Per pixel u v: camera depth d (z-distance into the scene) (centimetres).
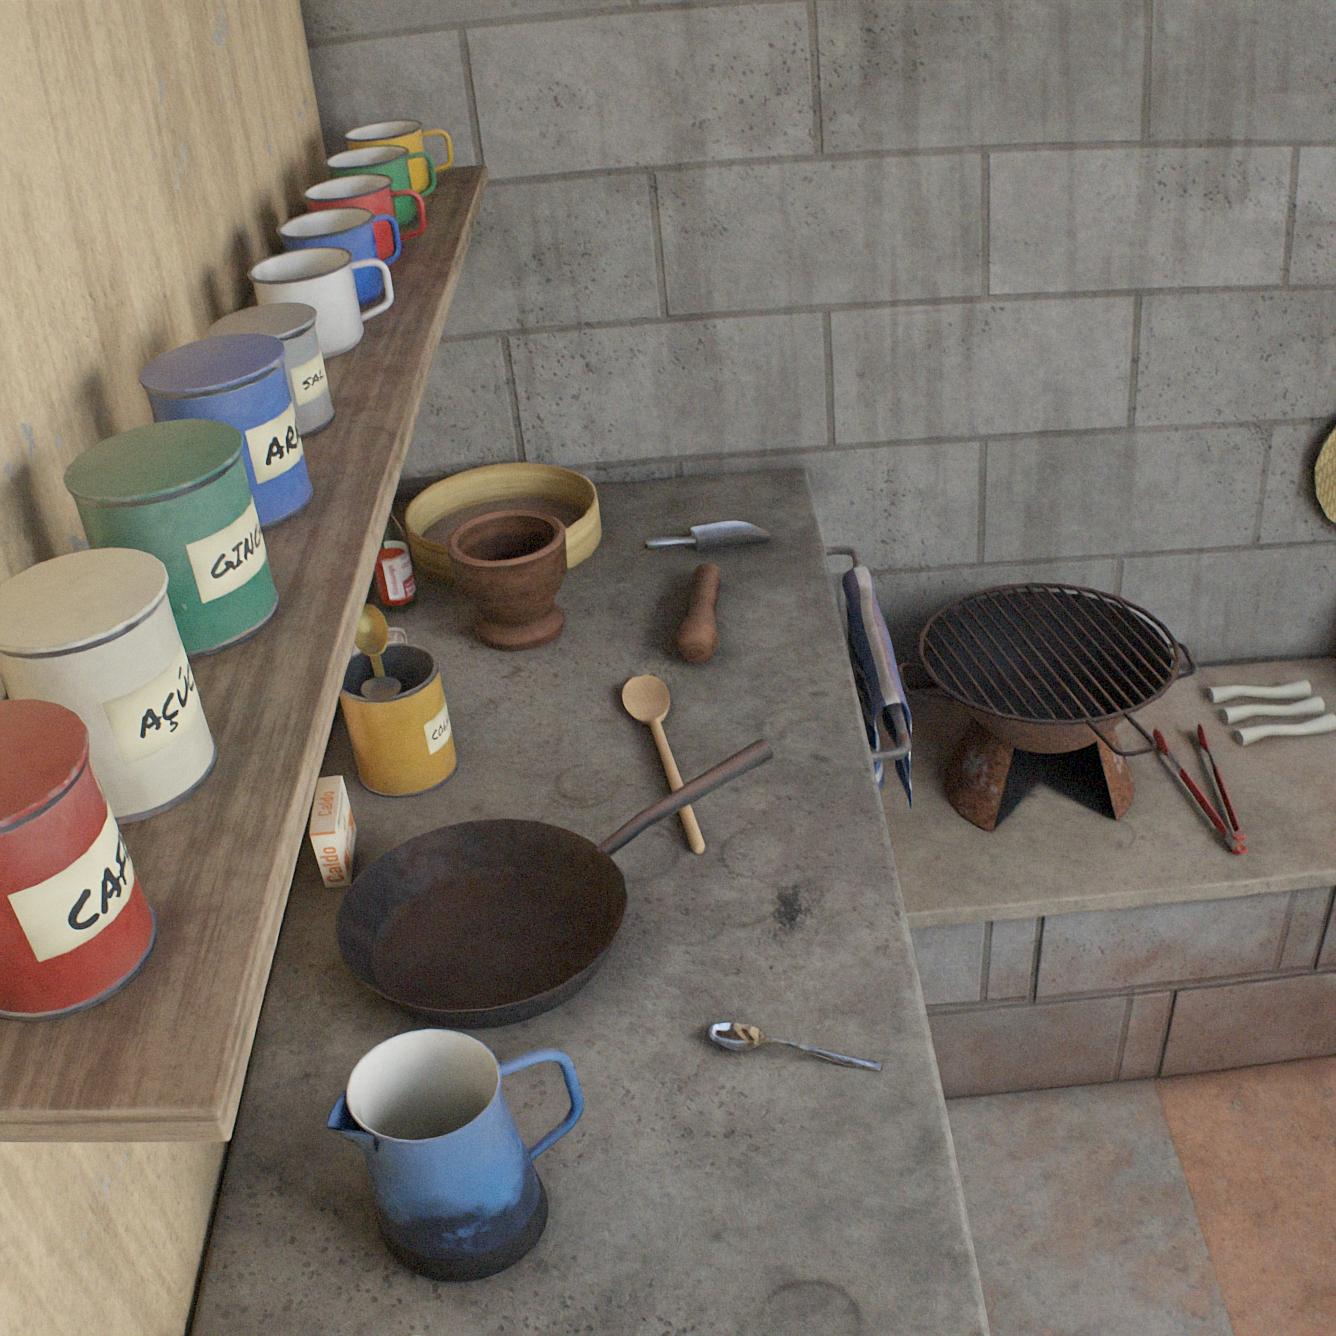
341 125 179.9
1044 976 200.9
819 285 194.0
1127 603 203.8
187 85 127.4
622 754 156.6
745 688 164.8
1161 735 211.5
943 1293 100.8
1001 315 196.6
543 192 185.9
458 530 173.3
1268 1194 195.7
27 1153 82.6
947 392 203.1
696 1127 115.5
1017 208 188.0
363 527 100.3
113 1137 60.3
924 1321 99.0
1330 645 228.4
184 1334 102.3
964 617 207.1
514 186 185.4
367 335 131.1
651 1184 111.2
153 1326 96.9
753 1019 124.6
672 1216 108.5
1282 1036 210.5
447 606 184.2
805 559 186.9
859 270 192.8
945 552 217.6
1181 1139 205.7
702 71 177.3
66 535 98.0
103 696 71.3
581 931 134.6
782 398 203.3
